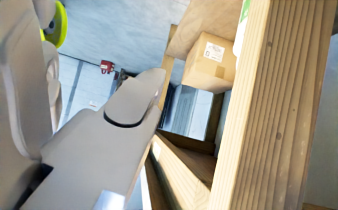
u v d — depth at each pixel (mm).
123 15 1485
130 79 78
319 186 630
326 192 605
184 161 338
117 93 68
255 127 177
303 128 189
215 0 691
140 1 1241
